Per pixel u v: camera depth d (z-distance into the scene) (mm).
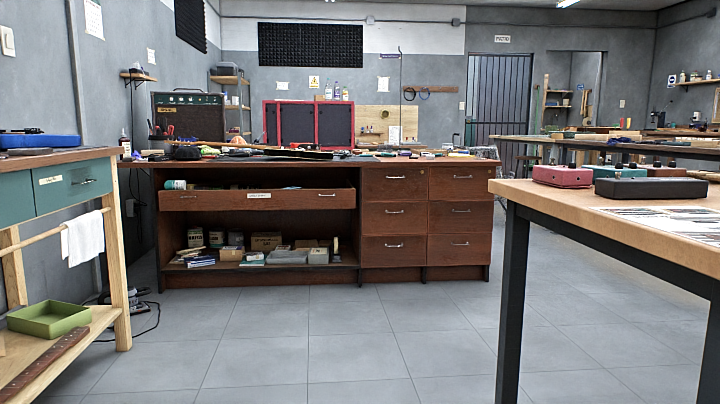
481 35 6795
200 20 5153
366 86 6760
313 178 3217
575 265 3217
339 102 4513
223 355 1947
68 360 1517
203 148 3049
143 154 2872
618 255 660
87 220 1651
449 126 6985
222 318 2317
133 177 3249
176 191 2542
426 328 2213
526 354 1966
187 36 4656
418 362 1896
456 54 6807
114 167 1865
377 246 2734
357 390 1695
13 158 1208
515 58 7594
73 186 1543
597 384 1741
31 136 1550
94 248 1705
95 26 2704
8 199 1213
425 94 6865
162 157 2602
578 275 3003
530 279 2921
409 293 2670
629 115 7236
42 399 1631
